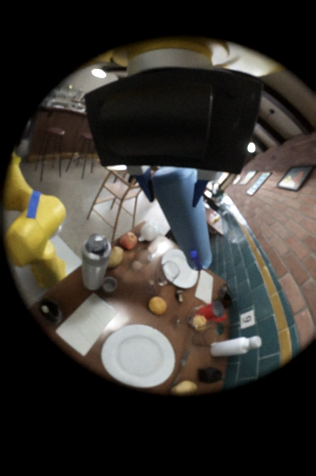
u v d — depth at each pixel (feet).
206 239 0.724
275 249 2.014
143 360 0.638
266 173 4.737
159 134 0.168
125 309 1.060
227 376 0.624
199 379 0.578
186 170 0.456
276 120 3.853
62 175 4.519
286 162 3.493
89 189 5.329
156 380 0.440
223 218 6.535
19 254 0.304
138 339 0.830
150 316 1.154
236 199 6.705
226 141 0.213
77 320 0.621
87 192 5.086
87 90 5.597
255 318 1.311
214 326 1.438
